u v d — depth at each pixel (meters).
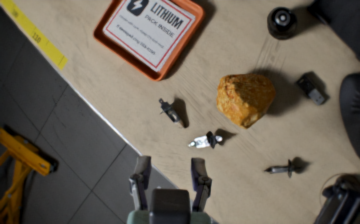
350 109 0.333
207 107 0.403
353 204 0.300
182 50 0.402
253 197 0.393
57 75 1.513
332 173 0.361
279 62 0.374
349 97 0.336
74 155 1.506
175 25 0.403
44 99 1.547
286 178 0.379
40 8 0.476
